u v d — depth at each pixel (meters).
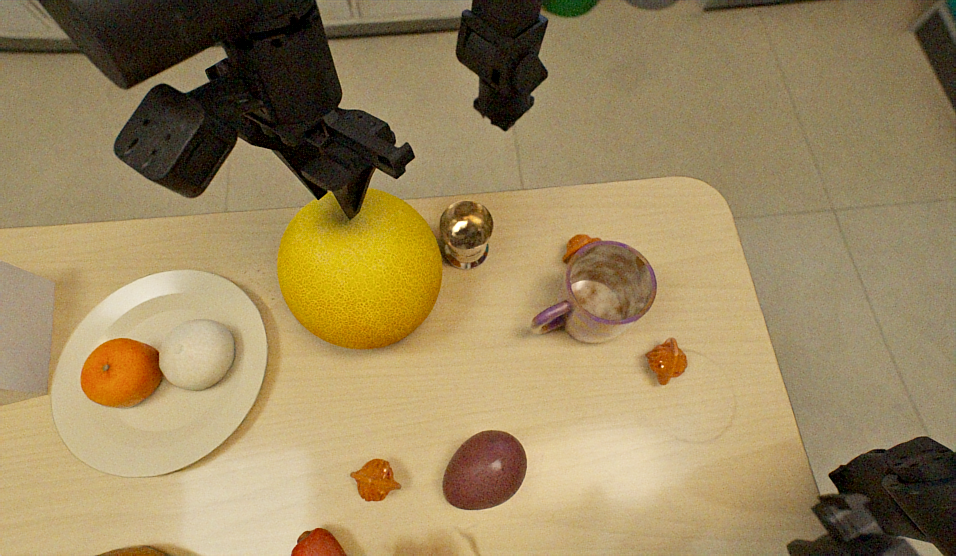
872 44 1.613
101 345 0.490
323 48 0.306
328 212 0.431
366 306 0.423
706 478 0.488
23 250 0.572
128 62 0.230
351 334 0.439
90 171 1.462
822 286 1.337
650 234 0.578
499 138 1.502
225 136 0.285
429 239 0.464
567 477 0.488
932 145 1.484
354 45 1.624
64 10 0.225
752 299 0.550
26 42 1.573
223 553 0.467
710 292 0.553
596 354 0.529
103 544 0.471
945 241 1.381
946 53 1.540
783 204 1.421
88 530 0.475
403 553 0.466
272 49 0.283
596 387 0.518
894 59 1.591
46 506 0.483
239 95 0.303
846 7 1.666
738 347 0.532
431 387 0.518
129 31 0.223
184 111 0.275
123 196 1.434
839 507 0.242
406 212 0.456
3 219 1.409
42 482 0.490
